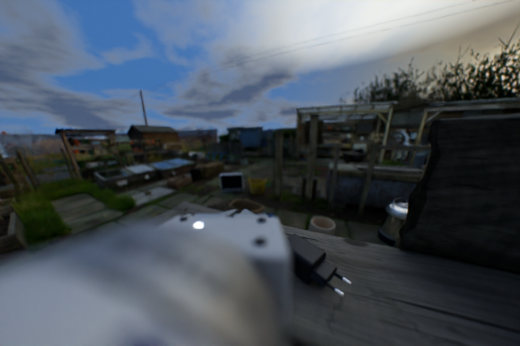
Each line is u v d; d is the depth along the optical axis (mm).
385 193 1641
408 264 166
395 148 1424
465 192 141
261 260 52
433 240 169
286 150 2194
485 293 123
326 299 136
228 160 6227
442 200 153
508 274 139
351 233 1412
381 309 122
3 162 2253
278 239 66
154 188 3087
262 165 5524
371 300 132
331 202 1879
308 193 2086
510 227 131
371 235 1355
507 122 113
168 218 308
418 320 110
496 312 107
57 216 1739
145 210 2034
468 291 126
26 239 1264
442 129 137
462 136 130
